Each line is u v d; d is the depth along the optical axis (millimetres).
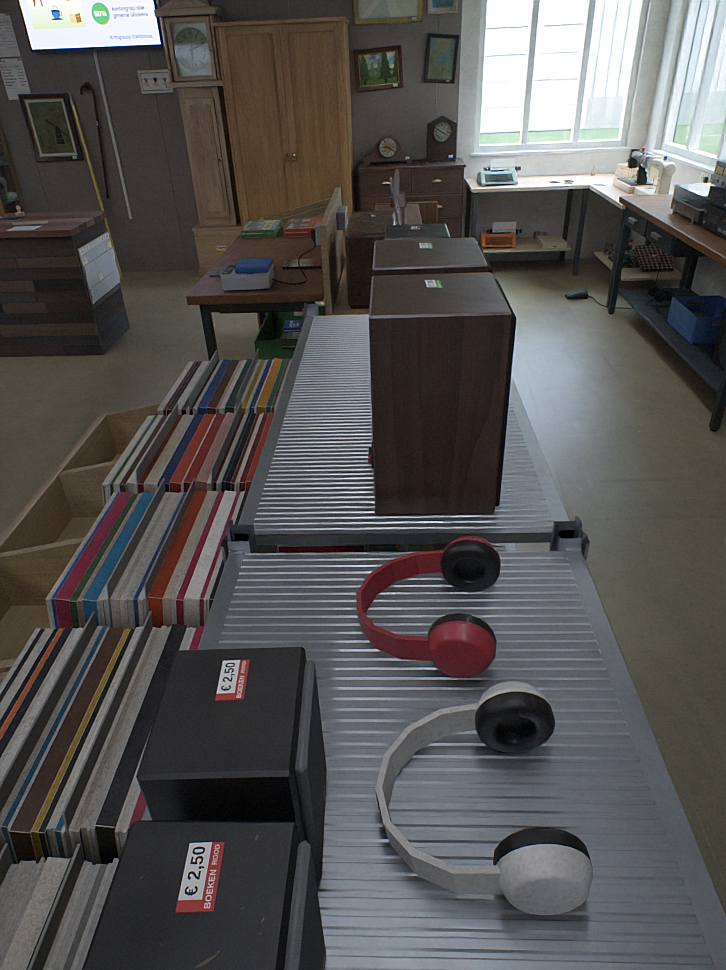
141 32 5447
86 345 4641
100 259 4609
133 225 6347
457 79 5614
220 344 4774
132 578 1099
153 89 5718
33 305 4497
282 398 1366
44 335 4614
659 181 4665
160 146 5968
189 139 5733
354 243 2761
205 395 1699
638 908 530
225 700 508
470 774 636
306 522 993
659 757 642
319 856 538
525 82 5678
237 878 397
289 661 539
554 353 4390
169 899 388
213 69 5428
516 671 740
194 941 369
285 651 548
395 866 564
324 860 573
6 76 5715
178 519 1200
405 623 807
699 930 516
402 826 595
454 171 5592
